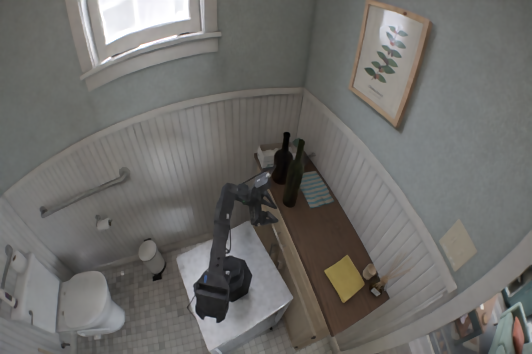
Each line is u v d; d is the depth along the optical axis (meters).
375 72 0.539
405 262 0.594
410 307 0.627
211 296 0.546
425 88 0.378
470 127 0.268
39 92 0.480
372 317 0.889
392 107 0.527
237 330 0.842
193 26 0.697
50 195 0.888
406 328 0.634
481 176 0.270
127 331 1.378
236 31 0.731
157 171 1.172
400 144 0.560
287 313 1.267
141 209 1.334
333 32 0.665
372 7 0.402
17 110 0.438
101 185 0.997
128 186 1.155
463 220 0.360
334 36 0.671
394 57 0.431
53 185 0.861
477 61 0.162
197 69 0.820
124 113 0.827
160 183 1.246
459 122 0.301
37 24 0.254
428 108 0.396
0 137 0.429
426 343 1.275
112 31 0.555
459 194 0.362
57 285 1.056
